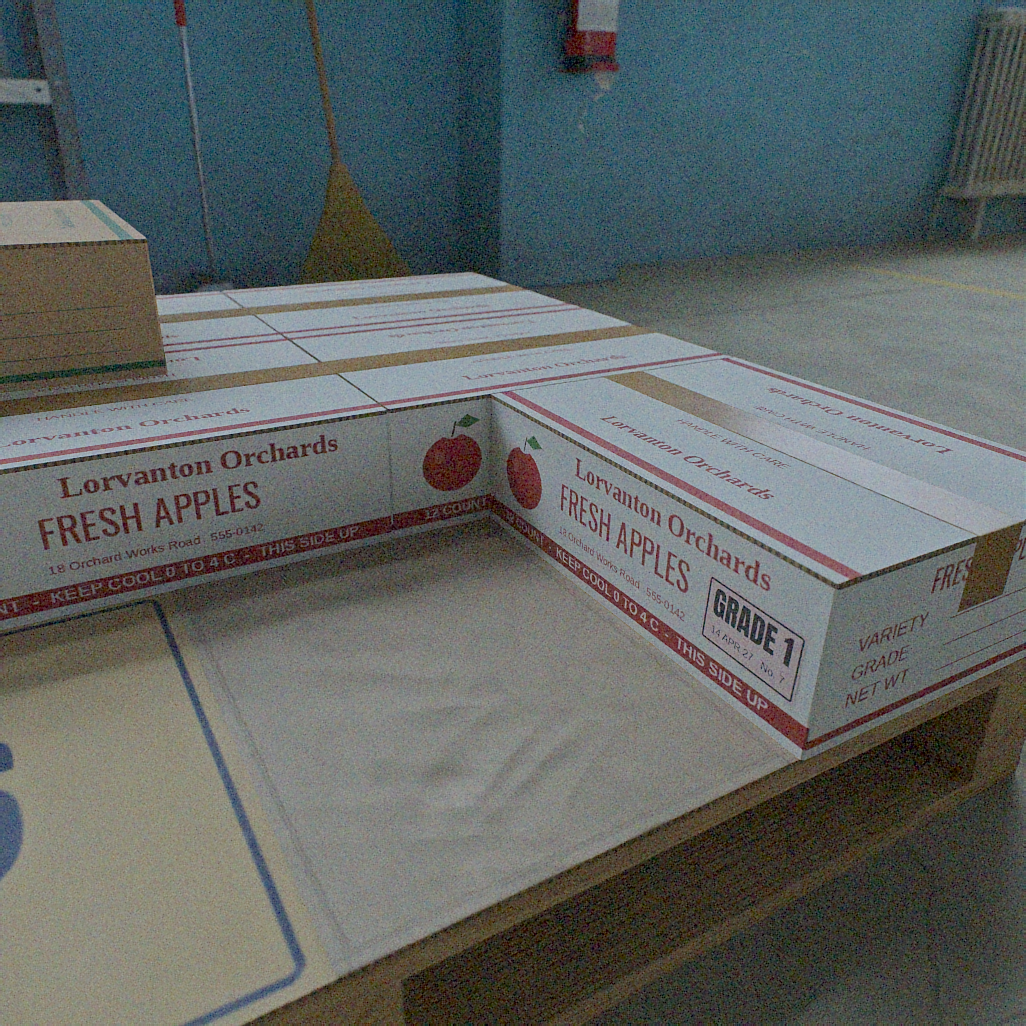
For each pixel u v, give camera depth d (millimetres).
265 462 696
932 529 537
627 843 464
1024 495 589
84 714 552
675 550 591
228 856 449
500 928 435
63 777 499
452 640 636
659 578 614
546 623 660
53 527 630
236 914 417
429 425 763
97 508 641
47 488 618
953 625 556
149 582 684
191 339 946
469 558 754
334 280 2365
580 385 811
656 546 609
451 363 875
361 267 2381
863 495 584
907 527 539
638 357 911
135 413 713
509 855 452
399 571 730
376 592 698
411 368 855
